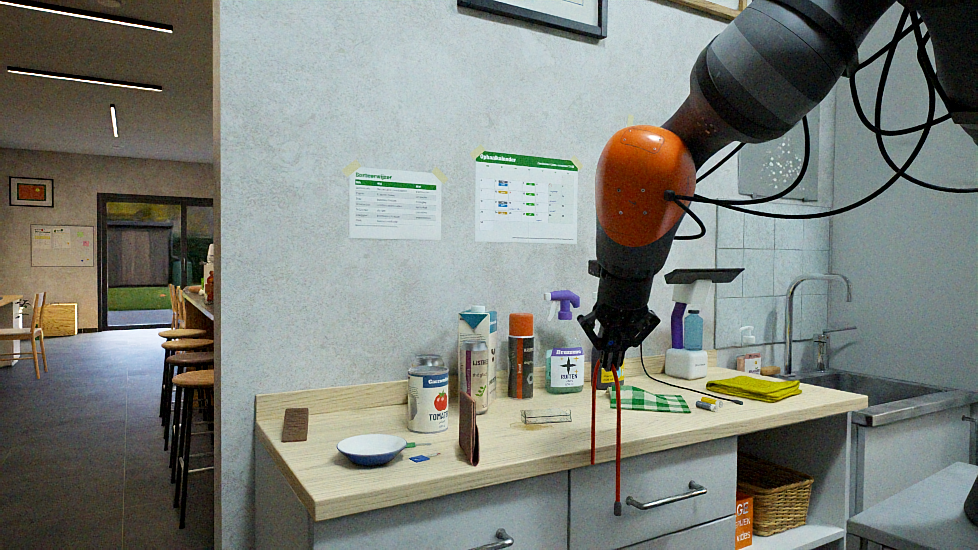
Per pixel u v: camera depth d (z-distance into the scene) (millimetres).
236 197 1162
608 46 1606
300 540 872
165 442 3815
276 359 1208
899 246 1943
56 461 3595
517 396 1375
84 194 9353
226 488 1169
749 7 681
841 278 1795
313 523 821
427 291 1367
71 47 4501
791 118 686
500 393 1442
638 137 755
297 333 1227
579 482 1046
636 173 757
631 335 923
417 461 954
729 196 1859
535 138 1499
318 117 1235
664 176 749
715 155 1823
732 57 671
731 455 1242
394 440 1001
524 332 1372
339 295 1267
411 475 898
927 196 1874
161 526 2752
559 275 1548
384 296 1316
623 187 771
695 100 743
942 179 1839
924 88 1879
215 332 1233
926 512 780
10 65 4950
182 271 10100
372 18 1285
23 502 3001
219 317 1176
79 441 3980
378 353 1313
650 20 1677
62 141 8311
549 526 1017
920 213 1890
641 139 753
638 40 1657
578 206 1572
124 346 8055
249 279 1178
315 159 1234
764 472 1627
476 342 1276
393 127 1315
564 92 1539
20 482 3262
